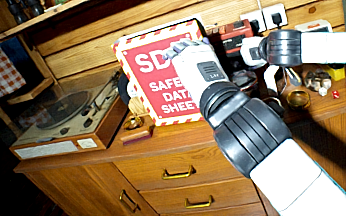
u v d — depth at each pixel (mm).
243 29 677
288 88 639
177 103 621
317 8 850
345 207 159
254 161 207
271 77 593
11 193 1262
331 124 531
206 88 296
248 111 240
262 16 875
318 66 684
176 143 577
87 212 767
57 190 714
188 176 575
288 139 213
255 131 216
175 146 567
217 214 720
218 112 265
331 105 517
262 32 898
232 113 262
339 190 170
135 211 689
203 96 283
